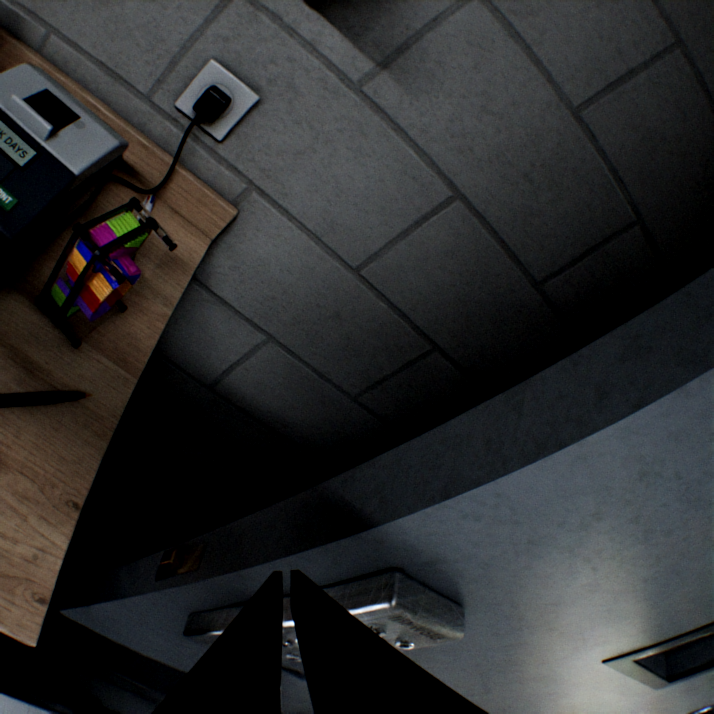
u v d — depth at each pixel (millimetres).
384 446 1044
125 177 633
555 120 551
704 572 208
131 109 588
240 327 852
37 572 329
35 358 423
